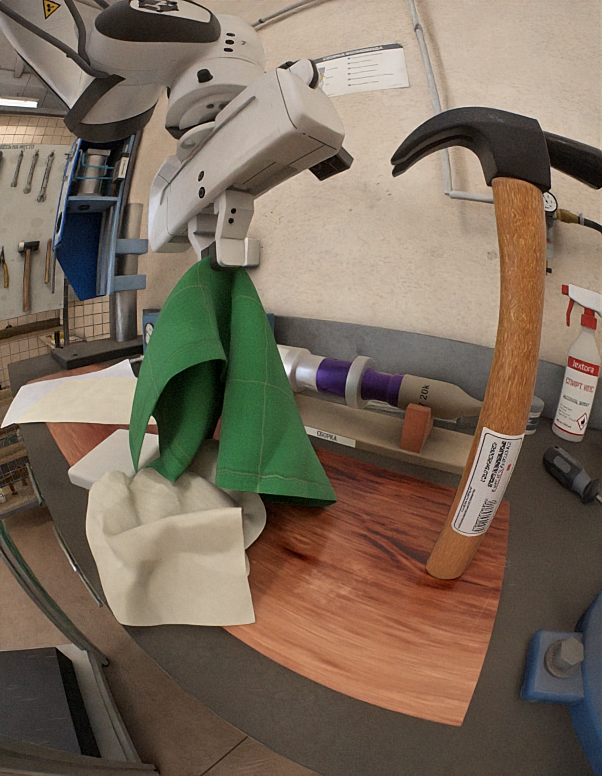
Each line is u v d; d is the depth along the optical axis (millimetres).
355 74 447
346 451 335
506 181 89
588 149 57
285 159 128
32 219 723
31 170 604
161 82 139
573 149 62
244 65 129
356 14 334
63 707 199
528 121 67
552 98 215
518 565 151
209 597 134
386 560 177
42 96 1577
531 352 108
